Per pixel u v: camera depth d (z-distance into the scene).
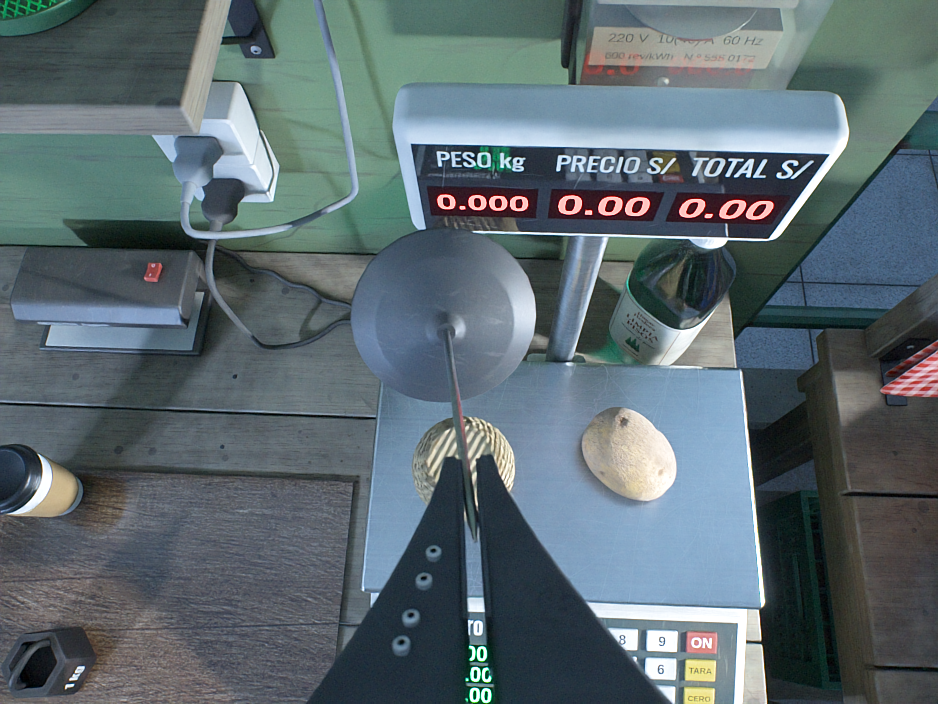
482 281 0.293
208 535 0.715
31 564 0.709
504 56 0.533
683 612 0.599
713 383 0.643
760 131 0.341
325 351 0.792
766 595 1.279
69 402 0.777
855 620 0.803
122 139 0.650
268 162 0.645
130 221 0.792
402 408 0.642
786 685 1.240
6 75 0.306
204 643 0.677
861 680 0.783
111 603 0.693
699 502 0.604
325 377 0.780
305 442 0.753
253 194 0.652
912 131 0.675
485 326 0.298
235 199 0.631
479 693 0.606
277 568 0.702
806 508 1.140
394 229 0.784
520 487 0.612
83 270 0.749
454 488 0.175
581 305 0.542
